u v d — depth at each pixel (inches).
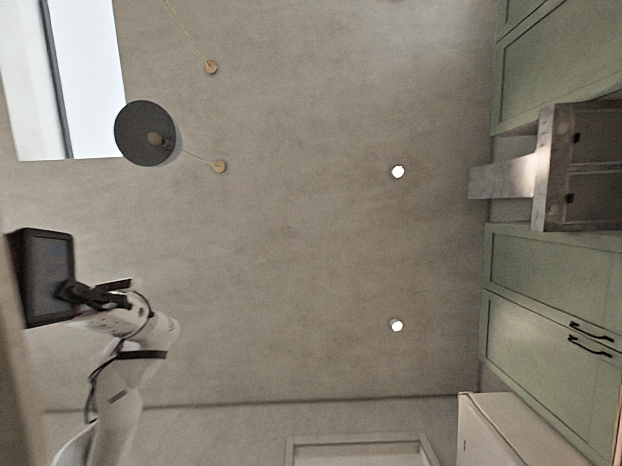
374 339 78.28
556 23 41.52
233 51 66.77
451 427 69.80
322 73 67.50
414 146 70.12
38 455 7.01
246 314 77.19
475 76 67.54
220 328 77.85
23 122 72.35
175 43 66.52
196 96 68.37
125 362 18.66
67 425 76.34
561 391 43.45
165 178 71.46
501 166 57.43
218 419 76.00
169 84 67.95
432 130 69.51
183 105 68.70
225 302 76.65
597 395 37.74
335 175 71.26
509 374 54.84
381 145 70.09
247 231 73.56
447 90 68.05
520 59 48.60
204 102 68.58
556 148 37.94
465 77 67.58
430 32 66.05
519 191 52.89
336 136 69.77
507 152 65.32
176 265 75.04
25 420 6.74
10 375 6.50
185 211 72.77
